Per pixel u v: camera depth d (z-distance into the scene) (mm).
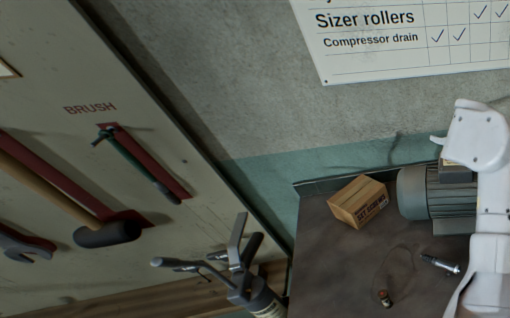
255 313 698
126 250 875
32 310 928
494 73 860
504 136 386
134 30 582
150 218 826
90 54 559
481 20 742
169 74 646
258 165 850
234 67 671
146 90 624
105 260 878
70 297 935
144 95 627
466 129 428
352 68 735
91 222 733
